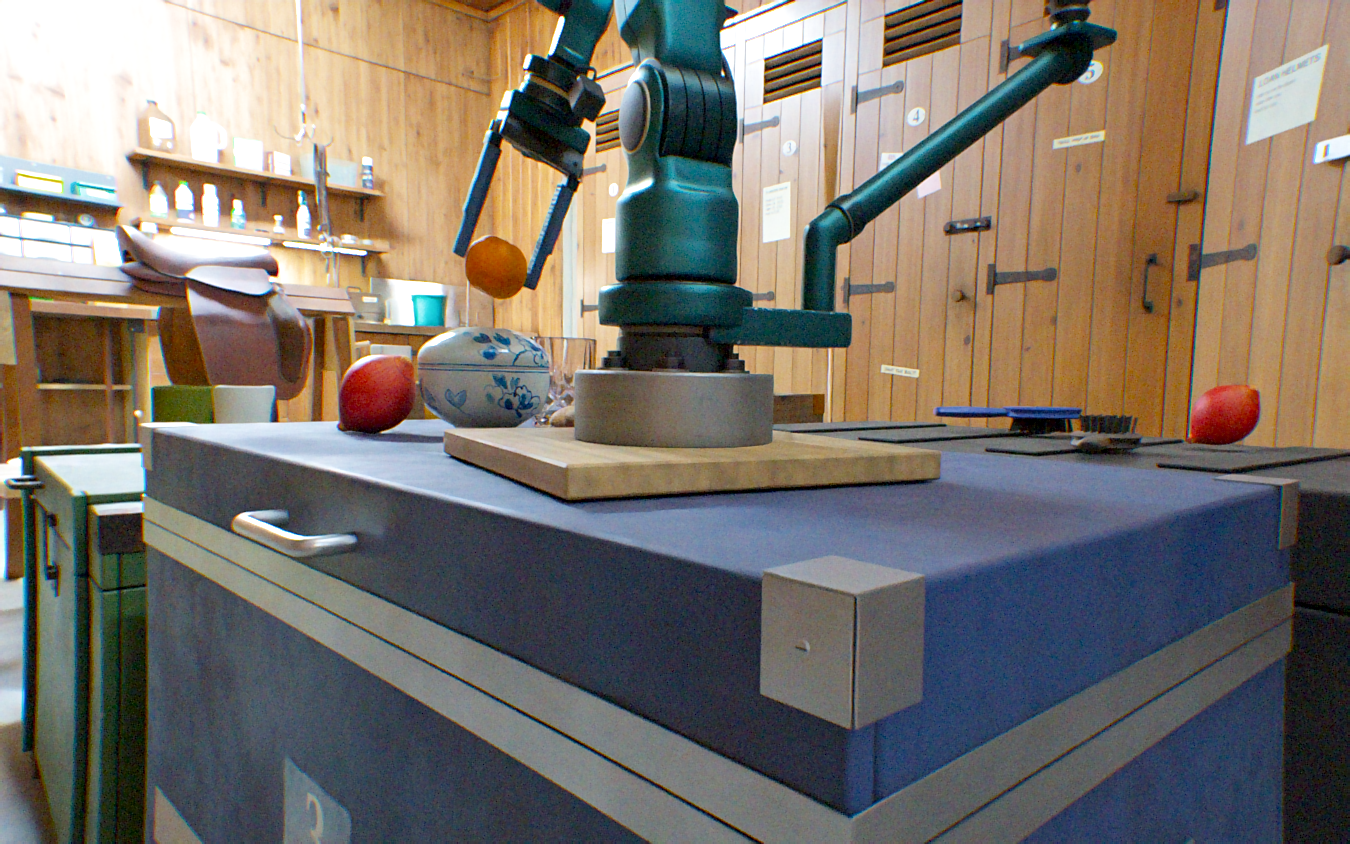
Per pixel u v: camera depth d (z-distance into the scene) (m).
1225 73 2.373
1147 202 2.529
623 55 5.225
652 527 0.400
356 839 0.586
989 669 0.352
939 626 0.323
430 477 0.564
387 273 5.962
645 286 0.583
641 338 0.602
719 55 0.618
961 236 2.955
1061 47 0.791
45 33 4.779
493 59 6.326
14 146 4.715
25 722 1.643
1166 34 2.488
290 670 0.665
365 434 0.893
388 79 5.893
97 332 4.947
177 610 0.877
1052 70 0.783
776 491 0.531
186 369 3.377
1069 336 2.700
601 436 0.588
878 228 3.200
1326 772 0.822
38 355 4.801
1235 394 1.163
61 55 4.815
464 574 0.474
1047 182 2.736
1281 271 2.153
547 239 0.866
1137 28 2.541
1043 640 0.385
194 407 1.463
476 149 6.338
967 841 0.344
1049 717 0.390
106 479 1.334
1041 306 2.761
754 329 0.613
